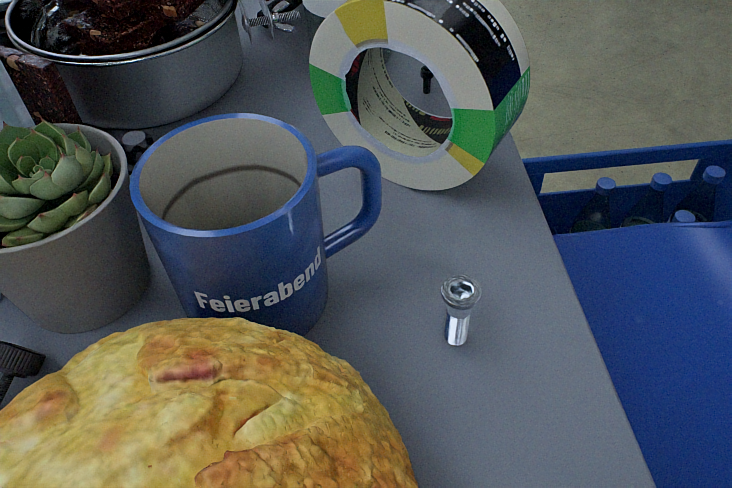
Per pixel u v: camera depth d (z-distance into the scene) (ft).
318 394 0.732
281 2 1.497
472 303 0.944
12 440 0.658
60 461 0.618
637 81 5.629
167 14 1.394
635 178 4.782
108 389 0.701
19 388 1.030
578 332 1.062
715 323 2.121
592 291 2.215
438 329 1.076
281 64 1.659
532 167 3.569
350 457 0.682
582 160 3.565
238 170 1.060
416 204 1.285
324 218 1.267
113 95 1.376
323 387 0.752
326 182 1.340
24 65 1.203
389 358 1.041
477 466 0.914
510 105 1.119
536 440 0.937
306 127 1.472
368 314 1.103
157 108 1.420
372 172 1.015
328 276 1.164
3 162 0.957
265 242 0.848
